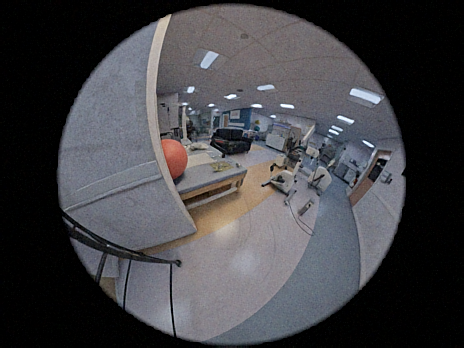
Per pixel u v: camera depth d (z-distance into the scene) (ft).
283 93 5.008
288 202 4.227
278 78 3.035
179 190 2.275
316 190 5.257
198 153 4.949
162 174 1.069
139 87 0.282
